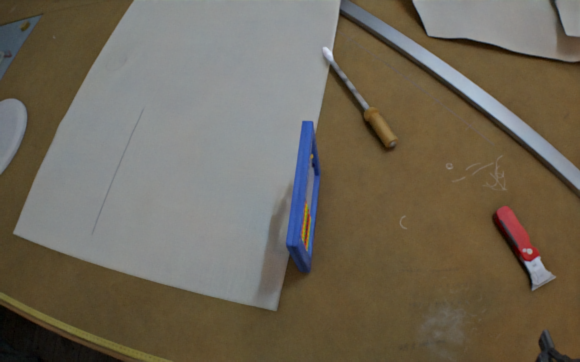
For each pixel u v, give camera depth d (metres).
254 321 0.659
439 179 0.736
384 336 0.618
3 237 0.812
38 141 0.938
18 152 0.934
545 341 0.431
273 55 0.943
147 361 0.644
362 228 0.713
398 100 0.834
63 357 1.431
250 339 0.645
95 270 0.742
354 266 0.682
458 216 0.696
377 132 0.779
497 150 0.746
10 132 0.963
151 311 0.689
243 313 0.668
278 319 0.656
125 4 1.167
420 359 0.591
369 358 0.605
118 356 0.653
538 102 0.785
